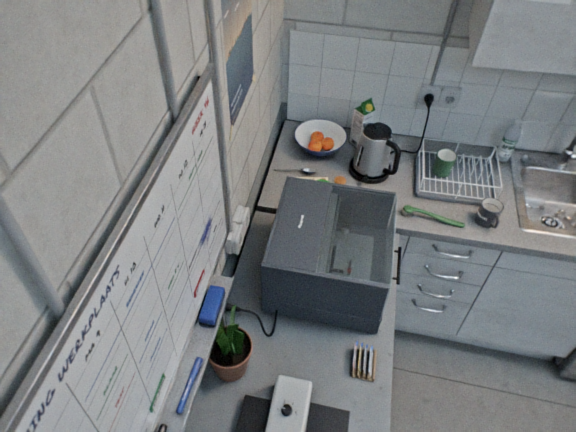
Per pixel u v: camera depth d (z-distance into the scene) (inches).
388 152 83.01
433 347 104.96
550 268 81.05
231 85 57.46
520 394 98.92
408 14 78.91
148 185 34.47
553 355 102.37
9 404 24.34
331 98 92.04
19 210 24.08
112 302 32.40
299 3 81.02
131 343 36.77
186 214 44.28
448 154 84.44
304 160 89.50
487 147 92.41
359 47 83.93
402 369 101.67
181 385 48.67
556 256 76.70
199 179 46.42
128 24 31.65
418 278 89.57
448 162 82.00
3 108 22.03
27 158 24.04
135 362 38.23
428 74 85.00
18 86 22.73
